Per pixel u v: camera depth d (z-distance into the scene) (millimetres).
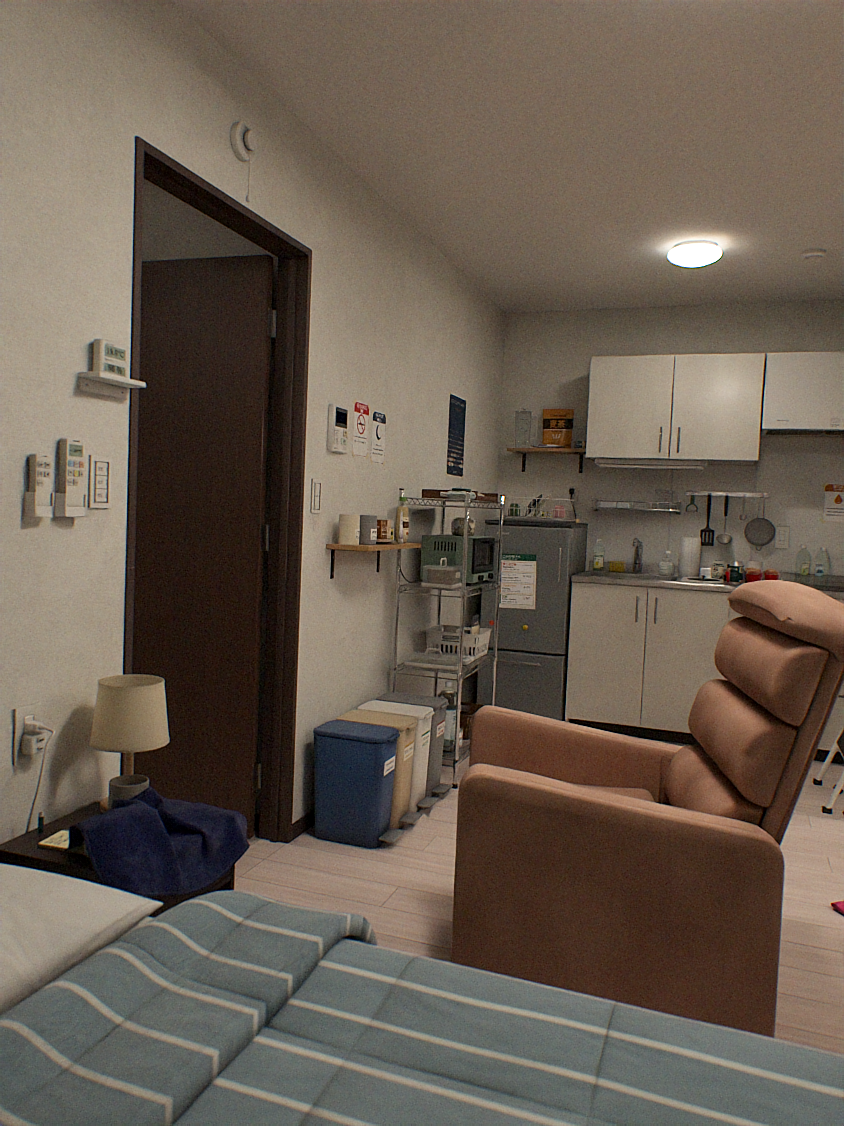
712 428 4574
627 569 5073
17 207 1723
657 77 2409
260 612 2939
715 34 2188
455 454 4502
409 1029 1137
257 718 2962
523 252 4056
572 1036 1122
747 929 1720
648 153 2908
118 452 2043
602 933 1751
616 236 3772
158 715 1917
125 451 2066
